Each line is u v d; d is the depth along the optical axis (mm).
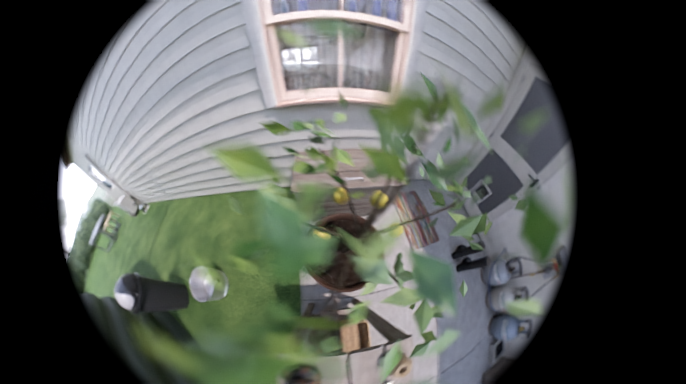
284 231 85
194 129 699
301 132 913
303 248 82
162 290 426
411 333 492
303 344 555
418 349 106
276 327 64
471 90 384
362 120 828
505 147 400
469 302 455
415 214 1146
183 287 680
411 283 764
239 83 531
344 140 992
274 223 115
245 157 93
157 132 561
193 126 676
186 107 528
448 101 80
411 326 533
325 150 1006
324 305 756
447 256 820
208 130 751
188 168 1032
